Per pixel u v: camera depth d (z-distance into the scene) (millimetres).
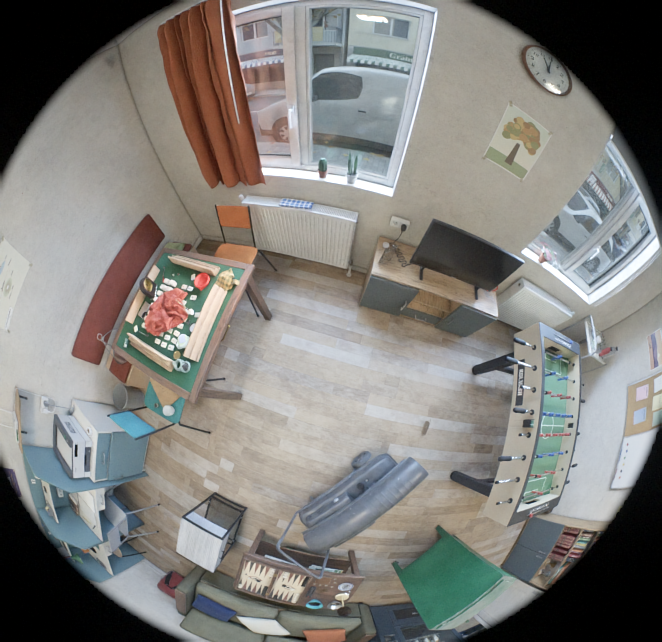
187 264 1174
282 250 1937
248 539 1128
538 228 864
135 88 418
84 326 965
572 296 1089
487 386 1670
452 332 1784
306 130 1008
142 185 1160
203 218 1924
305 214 1440
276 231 1705
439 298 1604
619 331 728
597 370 1037
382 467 1238
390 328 1886
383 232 1542
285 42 407
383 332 1871
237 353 1780
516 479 676
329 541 840
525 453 737
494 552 823
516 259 972
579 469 711
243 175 1171
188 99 602
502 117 437
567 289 1077
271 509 1280
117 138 654
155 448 1394
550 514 686
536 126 345
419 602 384
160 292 1118
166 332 1059
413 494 1327
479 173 807
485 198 928
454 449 1465
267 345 1813
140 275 1536
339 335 1856
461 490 1295
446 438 1510
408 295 1503
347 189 1275
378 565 1012
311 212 1406
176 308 1062
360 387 1694
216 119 764
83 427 776
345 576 730
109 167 750
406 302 1578
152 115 728
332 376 1726
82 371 988
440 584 476
